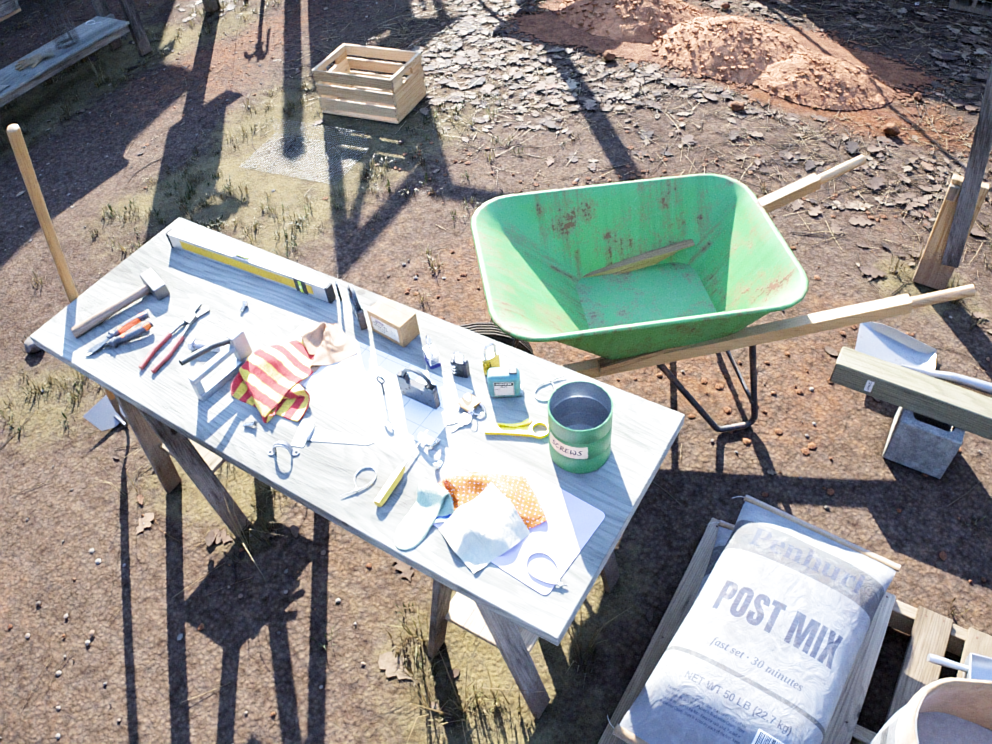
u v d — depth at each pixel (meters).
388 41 4.779
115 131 4.321
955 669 1.951
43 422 2.810
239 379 1.806
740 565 1.816
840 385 2.654
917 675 1.837
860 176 3.478
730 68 4.167
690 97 4.055
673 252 2.558
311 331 1.890
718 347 2.281
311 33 4.998
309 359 1.855
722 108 3.960
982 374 2.635
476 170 3.715
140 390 1.835
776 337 2.245
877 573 1.824
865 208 3.309
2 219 3.802
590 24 4.662
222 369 1.832
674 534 2.314
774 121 3.843
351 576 2.297
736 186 2.473
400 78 3.957
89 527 2.473
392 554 1.515
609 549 1.463
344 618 2.205
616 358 2.307
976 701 1.462
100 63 5.035
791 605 1.716
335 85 4.247
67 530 2.469
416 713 2.005
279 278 2.037
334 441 1.685
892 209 3.283
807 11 4.721
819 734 1.559
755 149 3.681
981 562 2.154
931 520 2.265
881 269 3.041
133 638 2.197
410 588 2.257
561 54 4.500
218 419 1.754
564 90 4.183
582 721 1.960
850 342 2.786
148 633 2.204
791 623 1.688
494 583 1.431
